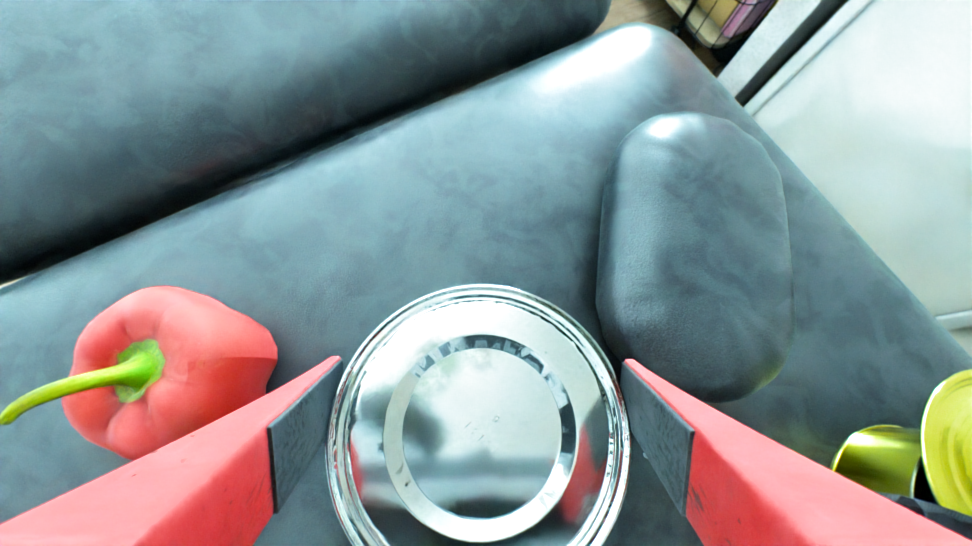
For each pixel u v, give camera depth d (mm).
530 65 363
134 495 71
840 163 1039
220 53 315
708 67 1344
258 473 95
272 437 99
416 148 311
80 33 300
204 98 309
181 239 276
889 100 897
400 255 278
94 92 294
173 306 189
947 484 210
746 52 1100
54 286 261
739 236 237
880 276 312
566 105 333
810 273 302
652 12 1404
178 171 310
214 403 186
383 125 337
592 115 331
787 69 1043
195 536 74
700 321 219
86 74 295
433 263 278
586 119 329
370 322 262
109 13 307
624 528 237
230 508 84
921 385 281
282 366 249
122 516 66
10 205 279
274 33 325
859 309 297
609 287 238
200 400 180
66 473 223
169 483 75
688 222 237
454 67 370
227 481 83
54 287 261
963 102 797
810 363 278
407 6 349
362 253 277
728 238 235
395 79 352
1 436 228
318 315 261
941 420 220
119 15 307
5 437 228
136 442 175
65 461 225
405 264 276
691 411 107
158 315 186
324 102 335
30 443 227
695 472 99
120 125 295
